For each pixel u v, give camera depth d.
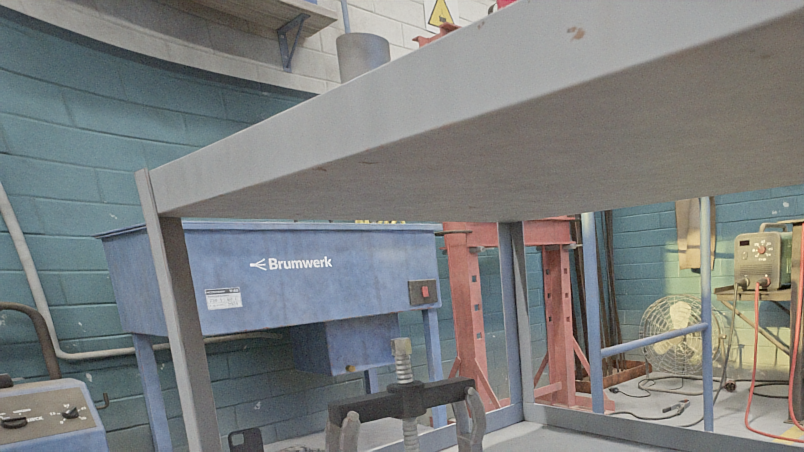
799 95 0.250
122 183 1.808
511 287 0.930
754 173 0.504
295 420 2.265
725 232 3.231
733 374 3.349
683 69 0.203
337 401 0.549
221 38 1.982
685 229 3.380
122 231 1.475
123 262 1.563
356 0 2.322
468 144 0.305
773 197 3.031
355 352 1.925
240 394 2.104
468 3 2.736
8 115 1.663
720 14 0.177
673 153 0.374
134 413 1.869
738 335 3.287
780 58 0.200
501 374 3.095
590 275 1.175
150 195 0.535
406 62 0.275
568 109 0.247
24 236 1.675
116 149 1.796
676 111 0.263
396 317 2.033
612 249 3.689
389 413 0.560
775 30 0.174
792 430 2.361
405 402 0.568
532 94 0.229
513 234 0.916
